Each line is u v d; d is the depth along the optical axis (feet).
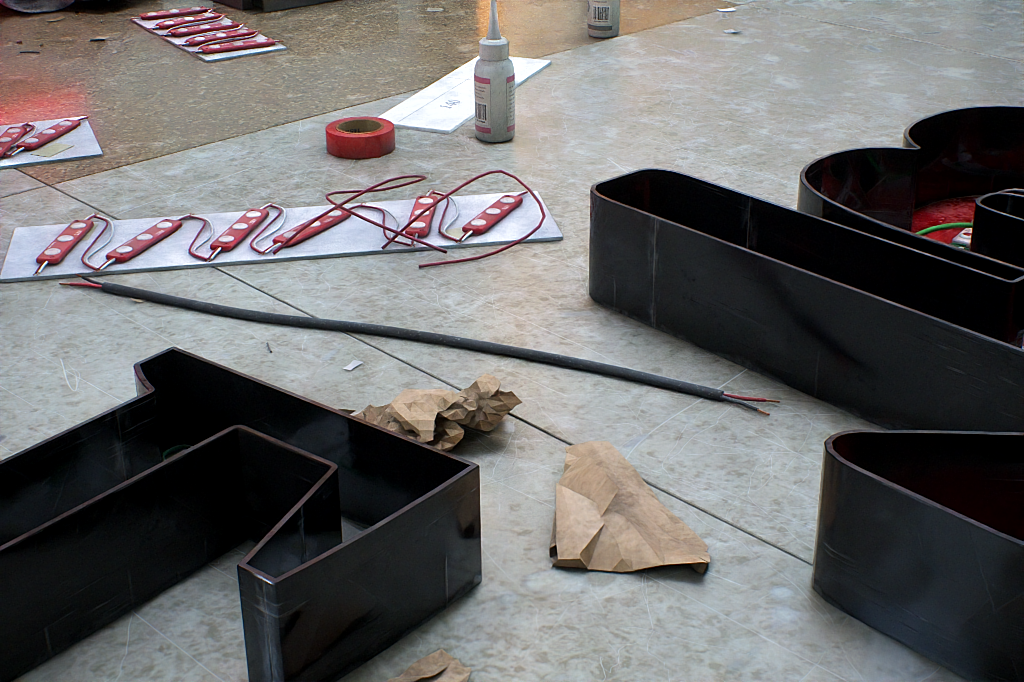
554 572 2.164
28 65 4.630
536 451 2.477
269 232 3.337
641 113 4.136
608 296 2.967
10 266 3.175
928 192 3.440
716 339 2.775
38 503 2.146
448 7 5.264
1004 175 3.480
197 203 3.533
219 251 3.240
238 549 2.225
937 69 4.505
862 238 2.726
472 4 5.301
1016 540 1.825
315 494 2.006
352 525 2.260
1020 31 4.900
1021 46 4.732
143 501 2.054
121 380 2.719
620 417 2.579
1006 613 1.861
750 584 2.134
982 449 2.070
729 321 2.736
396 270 3.163
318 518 2.026
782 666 1.968
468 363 2.769
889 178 3.184
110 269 3.155
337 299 3.032
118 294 3.063
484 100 3.869
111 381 2.716
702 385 2.682
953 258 2.665
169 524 2.105
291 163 3.784
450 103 4.201
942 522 1.892
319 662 1.911
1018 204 2.896
